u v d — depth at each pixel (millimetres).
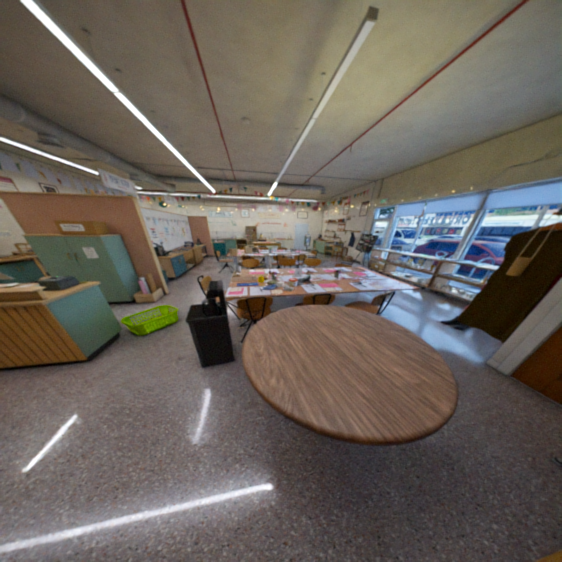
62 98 2397
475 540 792
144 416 1283
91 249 2602
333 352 1085
